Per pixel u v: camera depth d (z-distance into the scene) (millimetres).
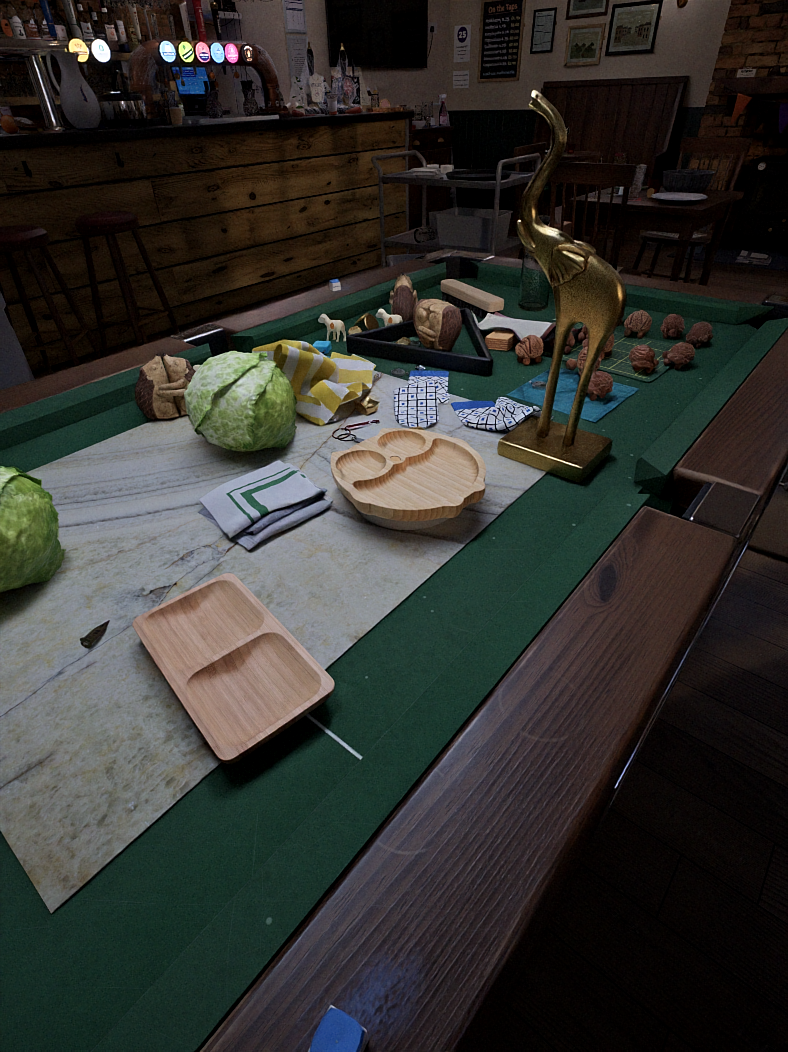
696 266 4688
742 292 1305
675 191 3084
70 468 829
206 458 841
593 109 5515
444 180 2899
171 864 396
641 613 519
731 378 928
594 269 651
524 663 478
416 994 304
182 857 400
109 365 1049
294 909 338
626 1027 908
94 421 954
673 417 909
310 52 3996
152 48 3230
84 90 2897
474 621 570
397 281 1293
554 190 2640
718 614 1609
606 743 417
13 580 578
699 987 946
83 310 3277
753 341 1058
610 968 969
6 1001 338
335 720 484
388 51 5496
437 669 524
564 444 793
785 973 957
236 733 458
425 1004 301
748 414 825
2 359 2305
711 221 3010
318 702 470
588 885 1071
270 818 420
